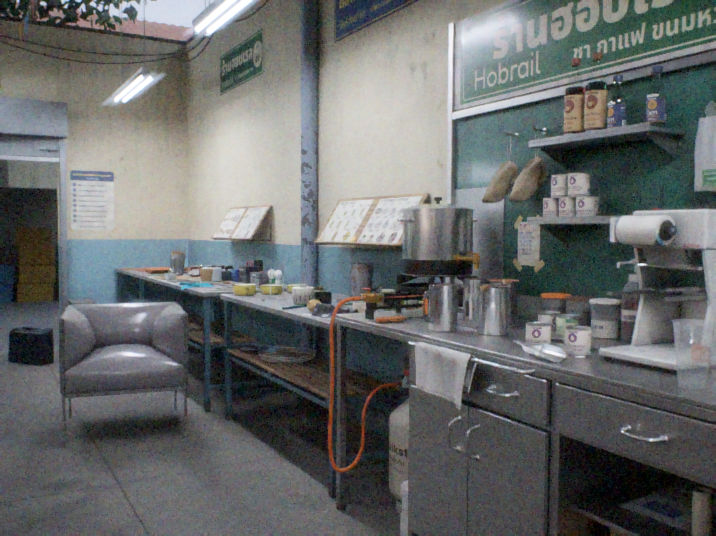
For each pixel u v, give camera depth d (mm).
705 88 2122
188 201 7589
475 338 2336
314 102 4702
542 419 1900
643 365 1881
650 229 1841
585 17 2512
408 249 2913
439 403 2317
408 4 3766
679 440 1533
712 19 2087
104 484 3299
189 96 7473
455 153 3212
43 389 5237
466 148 3140
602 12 2445
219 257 6693
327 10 4608
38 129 6645
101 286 7224
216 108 6680
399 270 3903
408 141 3797
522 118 2821
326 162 4666
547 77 2681
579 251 2573
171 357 4117
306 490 3238
